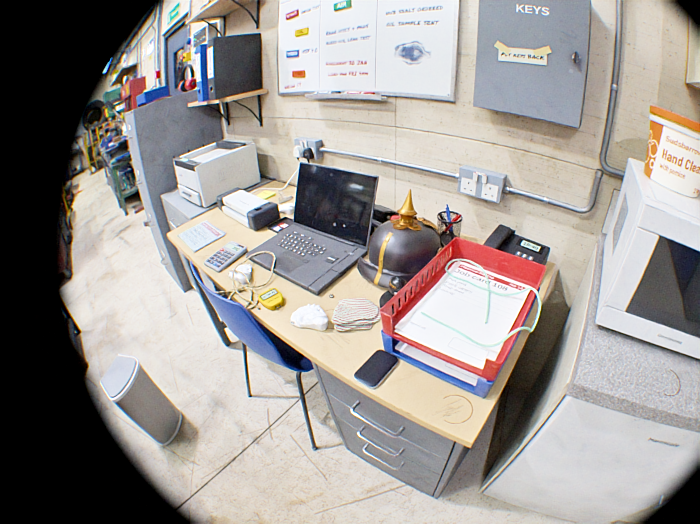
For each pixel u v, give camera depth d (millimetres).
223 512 722
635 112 660
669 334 444
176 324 1563
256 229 1102
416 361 665
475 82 788
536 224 991
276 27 1128
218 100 1205
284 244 1007
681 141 408
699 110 536
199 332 1546
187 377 1265
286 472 965
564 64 639
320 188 1033
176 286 1863
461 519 844
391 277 855
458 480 998
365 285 884
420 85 948
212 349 1460
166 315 1610
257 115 1469
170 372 1260
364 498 915
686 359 439
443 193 1125
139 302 1660
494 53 718
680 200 423
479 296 750
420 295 754
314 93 1184
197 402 1156
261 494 849
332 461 1045
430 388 610
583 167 826
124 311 1552
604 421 461
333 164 1339
